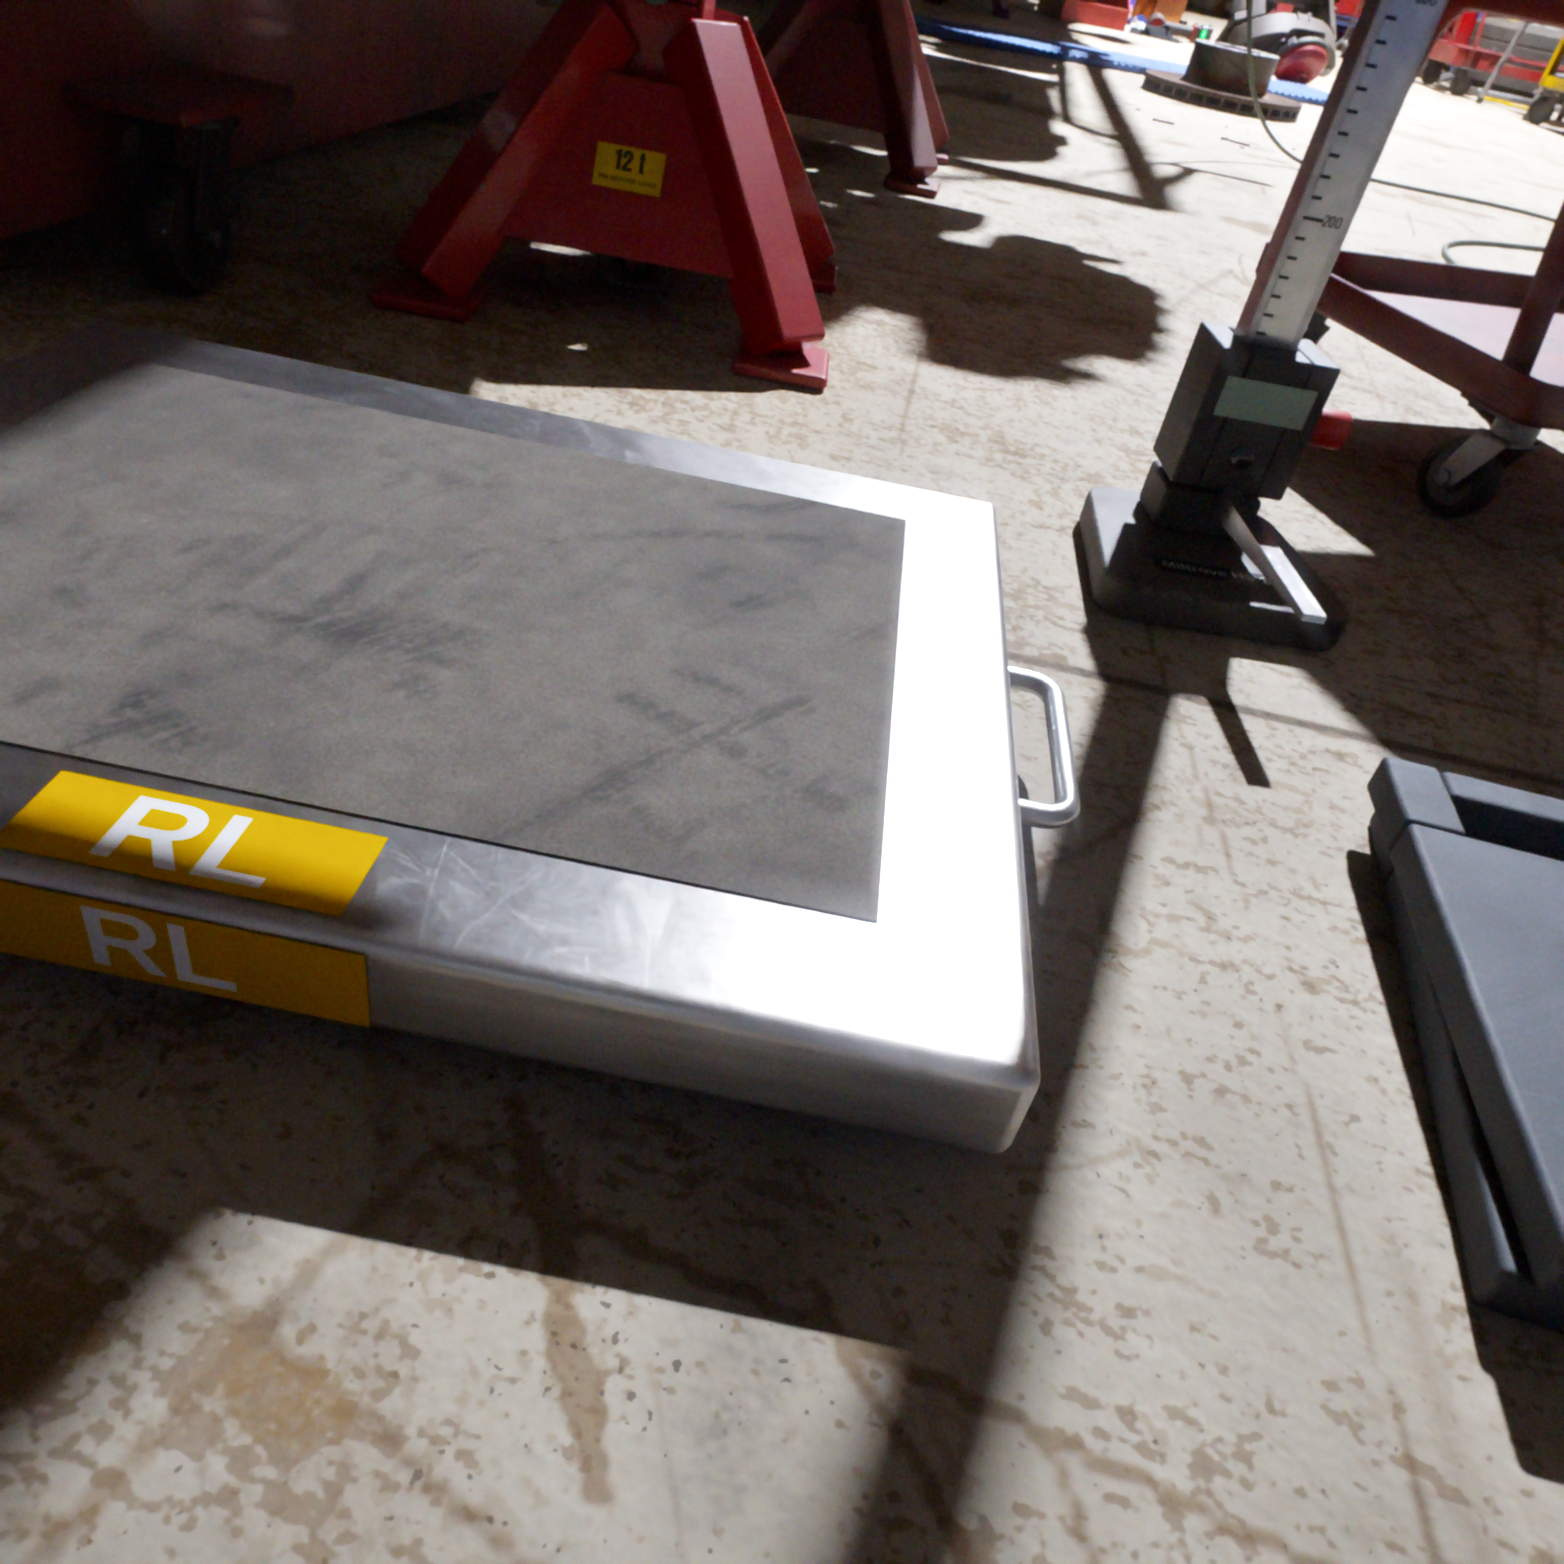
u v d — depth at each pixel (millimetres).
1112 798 524
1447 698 654
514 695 423
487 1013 333
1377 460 970
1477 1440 315
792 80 1535
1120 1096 389
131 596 433
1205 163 2236
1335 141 600
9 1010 346
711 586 511
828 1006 332
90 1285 288
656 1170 339
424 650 437
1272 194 2060
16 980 354
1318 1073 412
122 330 628
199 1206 308
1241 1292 339
